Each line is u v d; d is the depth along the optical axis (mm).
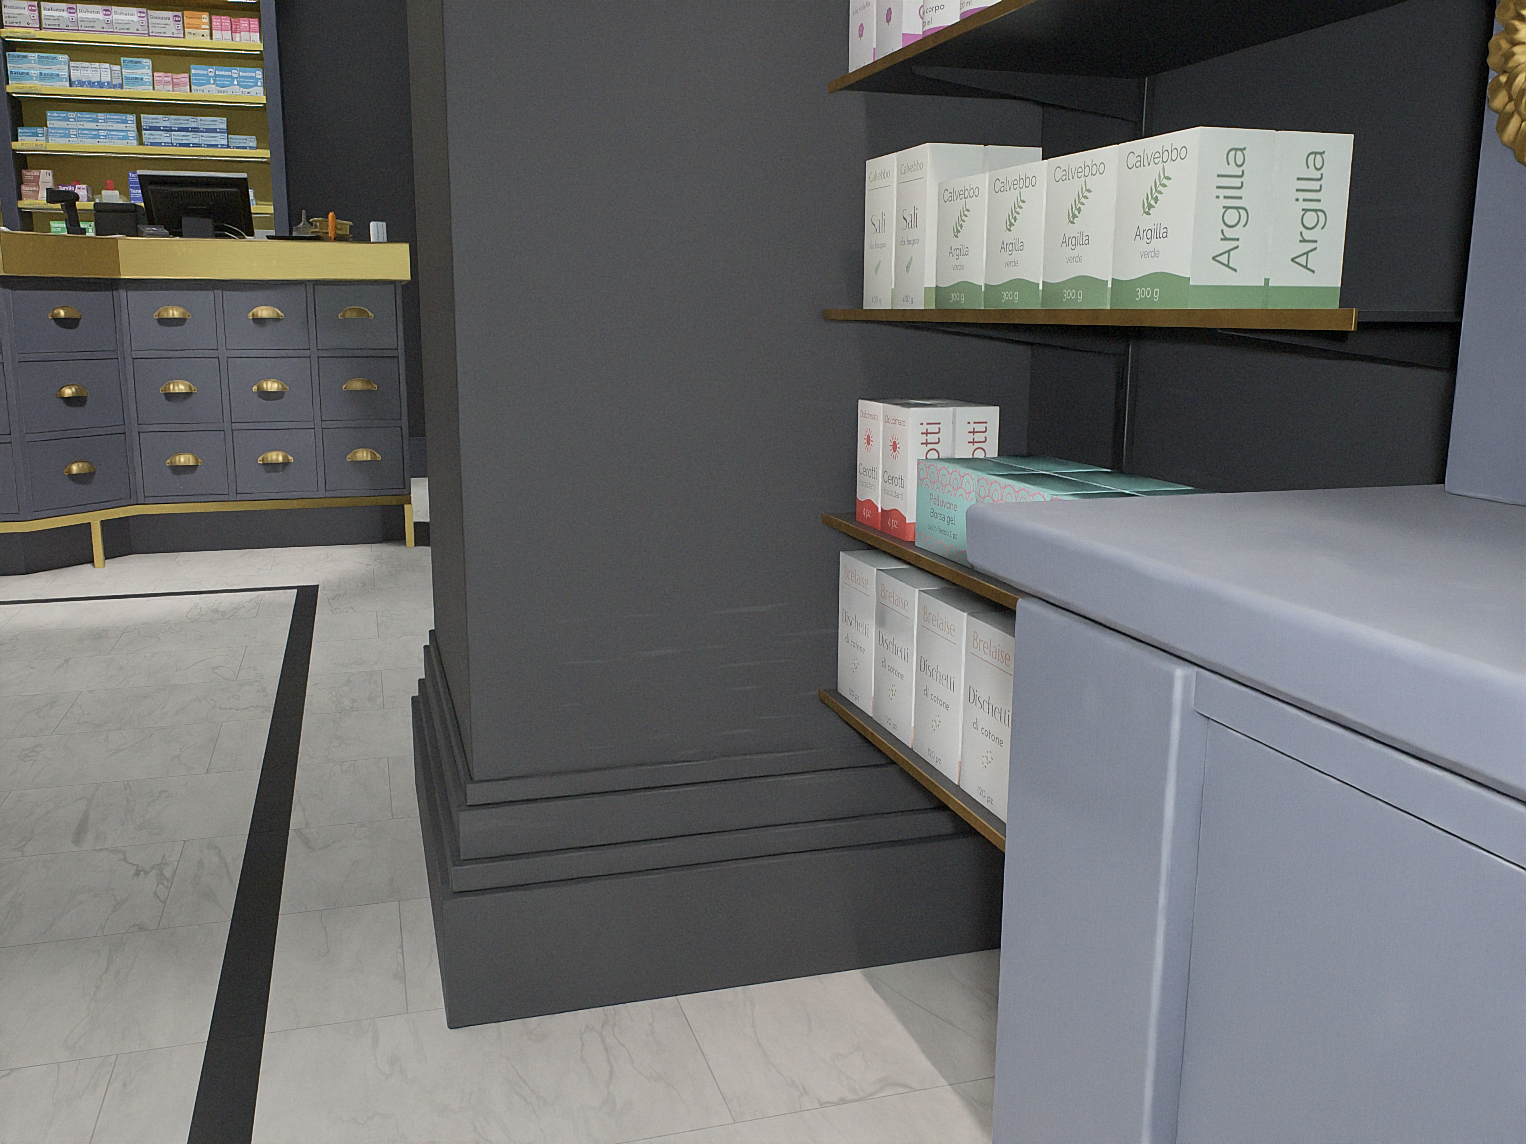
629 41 1472
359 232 6519
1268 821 437
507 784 1586
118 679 3085
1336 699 363
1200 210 881
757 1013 1629
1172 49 1243
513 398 1511
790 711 1687
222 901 1931
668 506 1588
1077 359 1586
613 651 1603
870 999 1664
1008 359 1681
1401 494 613
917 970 1737
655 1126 1403
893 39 1343
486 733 1577
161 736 2675
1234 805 454
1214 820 466
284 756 2559
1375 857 391
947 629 1293
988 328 1409
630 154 1496
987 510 564
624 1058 1530
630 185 1503
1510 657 323
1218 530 510
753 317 1574
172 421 4512
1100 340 1451
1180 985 489
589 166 1486
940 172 1285
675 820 1648
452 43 1420
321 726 2744
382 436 4721
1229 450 1317
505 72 1441
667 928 1646
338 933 1834
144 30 5840
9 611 3772
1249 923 450
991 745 1214
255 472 4621
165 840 2152
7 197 5777
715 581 1624
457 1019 1588
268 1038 1568
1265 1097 446
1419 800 366
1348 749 392
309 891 1966
